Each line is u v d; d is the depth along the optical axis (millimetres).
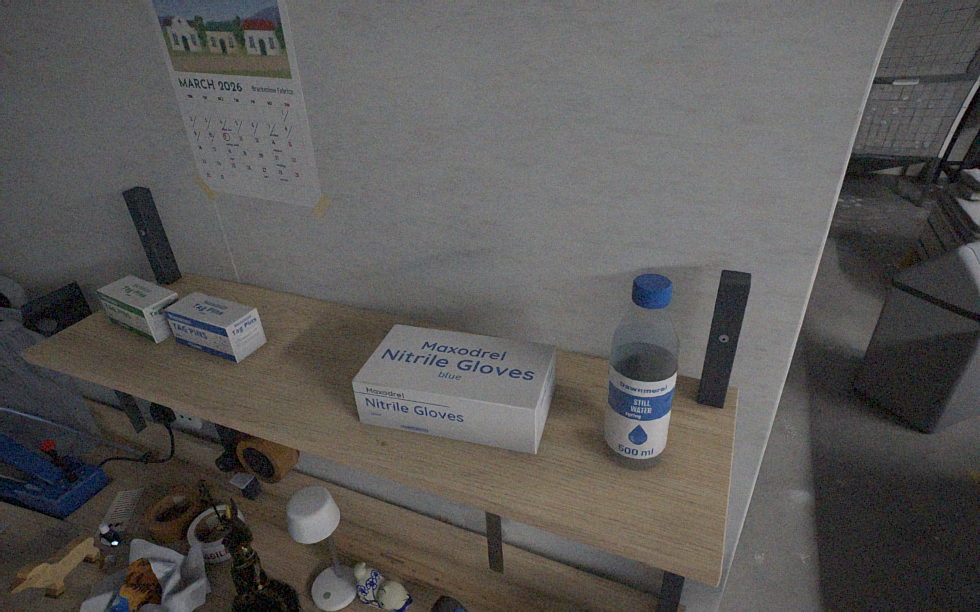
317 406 713
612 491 584
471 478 605
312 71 746
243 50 770
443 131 714
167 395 744
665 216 657
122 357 821
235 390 747
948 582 2001
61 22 876
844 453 2473
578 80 620
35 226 1200
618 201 670
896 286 2477
